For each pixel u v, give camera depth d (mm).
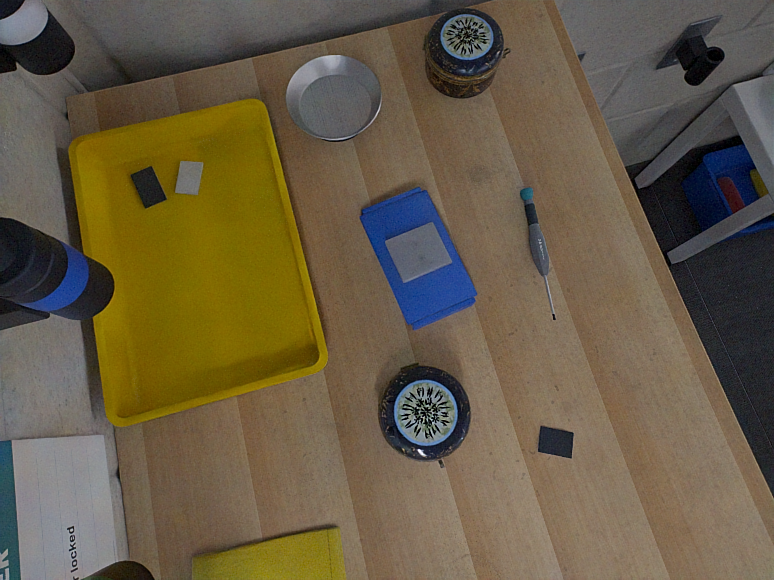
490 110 595
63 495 405
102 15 557
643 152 1373
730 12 875
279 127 589
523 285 543
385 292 540
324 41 618
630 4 779
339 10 634
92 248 511
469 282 522
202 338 525
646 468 497
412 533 482
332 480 493
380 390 515
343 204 565
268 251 548
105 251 532
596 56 883
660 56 942
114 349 497
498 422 507
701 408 511
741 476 496
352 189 570
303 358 520
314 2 612
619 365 522
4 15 303
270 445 501
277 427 505
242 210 560
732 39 959
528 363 522
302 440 502
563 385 516
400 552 478
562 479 494
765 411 1370
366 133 588
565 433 503
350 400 512
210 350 521
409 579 472
